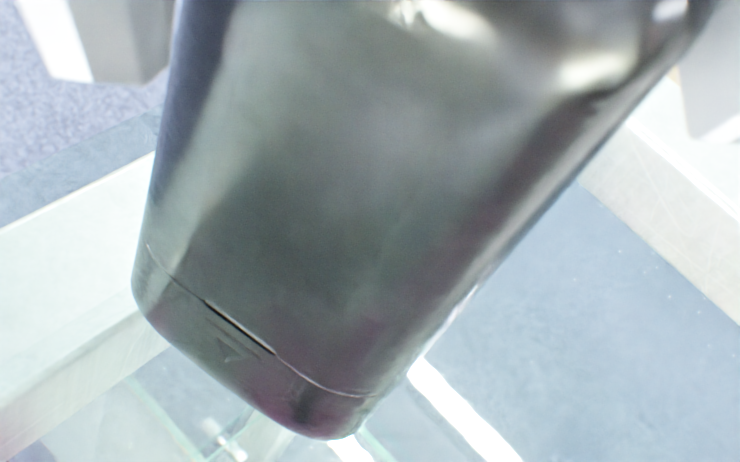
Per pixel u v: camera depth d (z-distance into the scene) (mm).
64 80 1389
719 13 78
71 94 1378
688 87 82
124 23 60
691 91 81
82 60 66
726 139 79
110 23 60
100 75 69
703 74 79
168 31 68
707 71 79
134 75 68
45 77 1380
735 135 78
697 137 80
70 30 61
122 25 60
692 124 81
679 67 84
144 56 66
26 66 1380
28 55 1393
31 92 1355
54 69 68
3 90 1340
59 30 62
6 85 1347
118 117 1383
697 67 81
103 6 58
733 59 75
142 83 70
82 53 65
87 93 1389
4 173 1259
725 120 75
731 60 75
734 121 75
